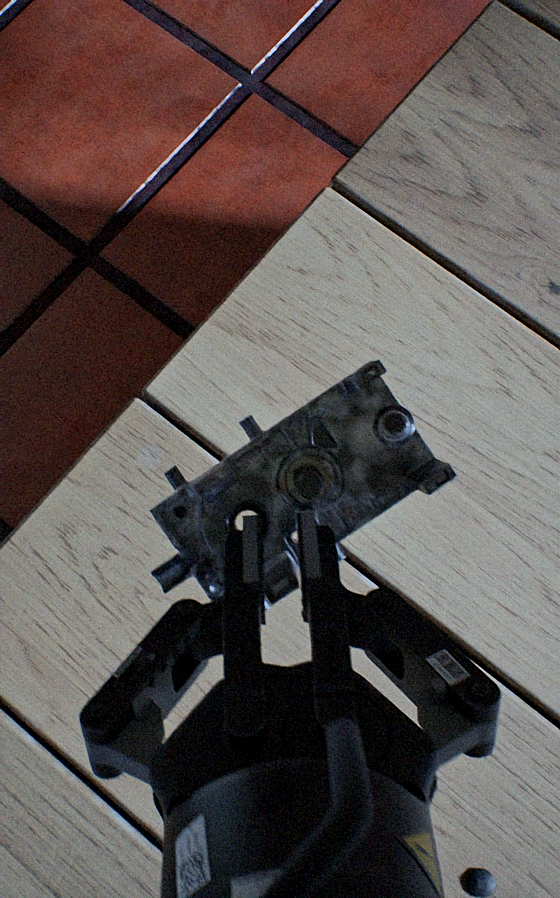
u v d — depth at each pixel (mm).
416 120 636
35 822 516
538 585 552
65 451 1366
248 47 1552
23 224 1464
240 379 586
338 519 415
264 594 373
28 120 1513
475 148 631
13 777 522
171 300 1430
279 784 263
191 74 1538
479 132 634
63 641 542
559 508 565
